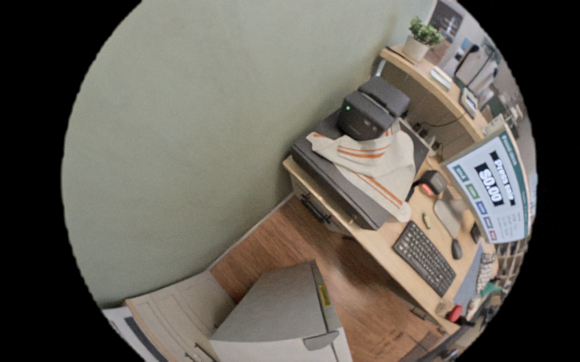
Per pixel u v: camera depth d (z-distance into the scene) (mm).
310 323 336
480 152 223
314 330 298
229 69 167
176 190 254
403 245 413
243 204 608
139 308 258
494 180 203
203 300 691
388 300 952
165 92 122
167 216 275
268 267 1082
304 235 1161
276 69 226
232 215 603
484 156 215
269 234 1165
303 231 1171
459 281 350
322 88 377
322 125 447
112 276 151
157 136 152
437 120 449
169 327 322
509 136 107
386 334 823
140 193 177
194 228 420
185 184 266
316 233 1165
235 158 345
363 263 1077
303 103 375
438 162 528
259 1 101
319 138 421
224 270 1064
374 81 344
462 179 324
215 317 641
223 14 93
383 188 382
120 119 88
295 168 522
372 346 786
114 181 118
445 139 465
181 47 95
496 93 917
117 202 136
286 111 352
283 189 922
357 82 496
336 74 363
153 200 213
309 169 448
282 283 740
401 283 389
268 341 270
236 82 194
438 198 465
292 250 1125
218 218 515
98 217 100
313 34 202
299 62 246
